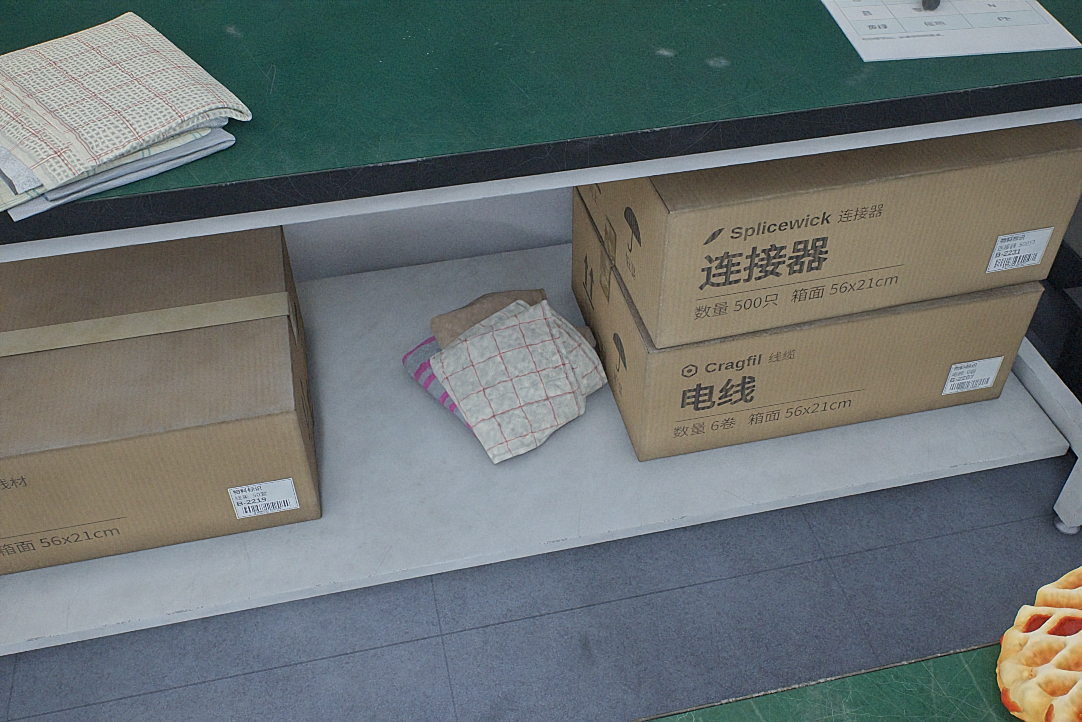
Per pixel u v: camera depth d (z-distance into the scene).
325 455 1.507
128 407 1.279
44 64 0.908
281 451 1.319
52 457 1.242
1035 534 1.573
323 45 1.001
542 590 1.506
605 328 1.562
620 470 1.484
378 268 1.879
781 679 1.402
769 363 1.412
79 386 1.306
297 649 1.439
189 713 1.372
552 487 1.462
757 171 1.255
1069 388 1.656
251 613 1.481
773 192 1.225
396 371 1.632
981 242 1.362
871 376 1.479
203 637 1.453
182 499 1.337
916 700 0.564
